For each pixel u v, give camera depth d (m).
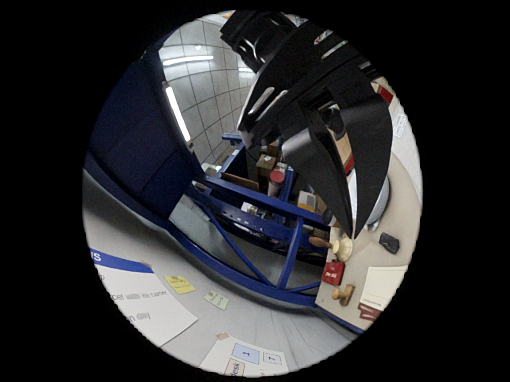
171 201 0.476
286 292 0.288
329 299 0.185
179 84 0.945
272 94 0.056
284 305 0.359
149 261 0.185
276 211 0.556
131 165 0.222
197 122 1.716
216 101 1.890
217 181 0.582
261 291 0.300
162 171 0.371
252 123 0.088
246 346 0.081
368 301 0.062
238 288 0.429
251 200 0.599
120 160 0.171
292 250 0.388
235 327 0.137
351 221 0.051
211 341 0.071
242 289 0.437
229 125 2.751
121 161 0.176
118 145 0.143
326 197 0.053
